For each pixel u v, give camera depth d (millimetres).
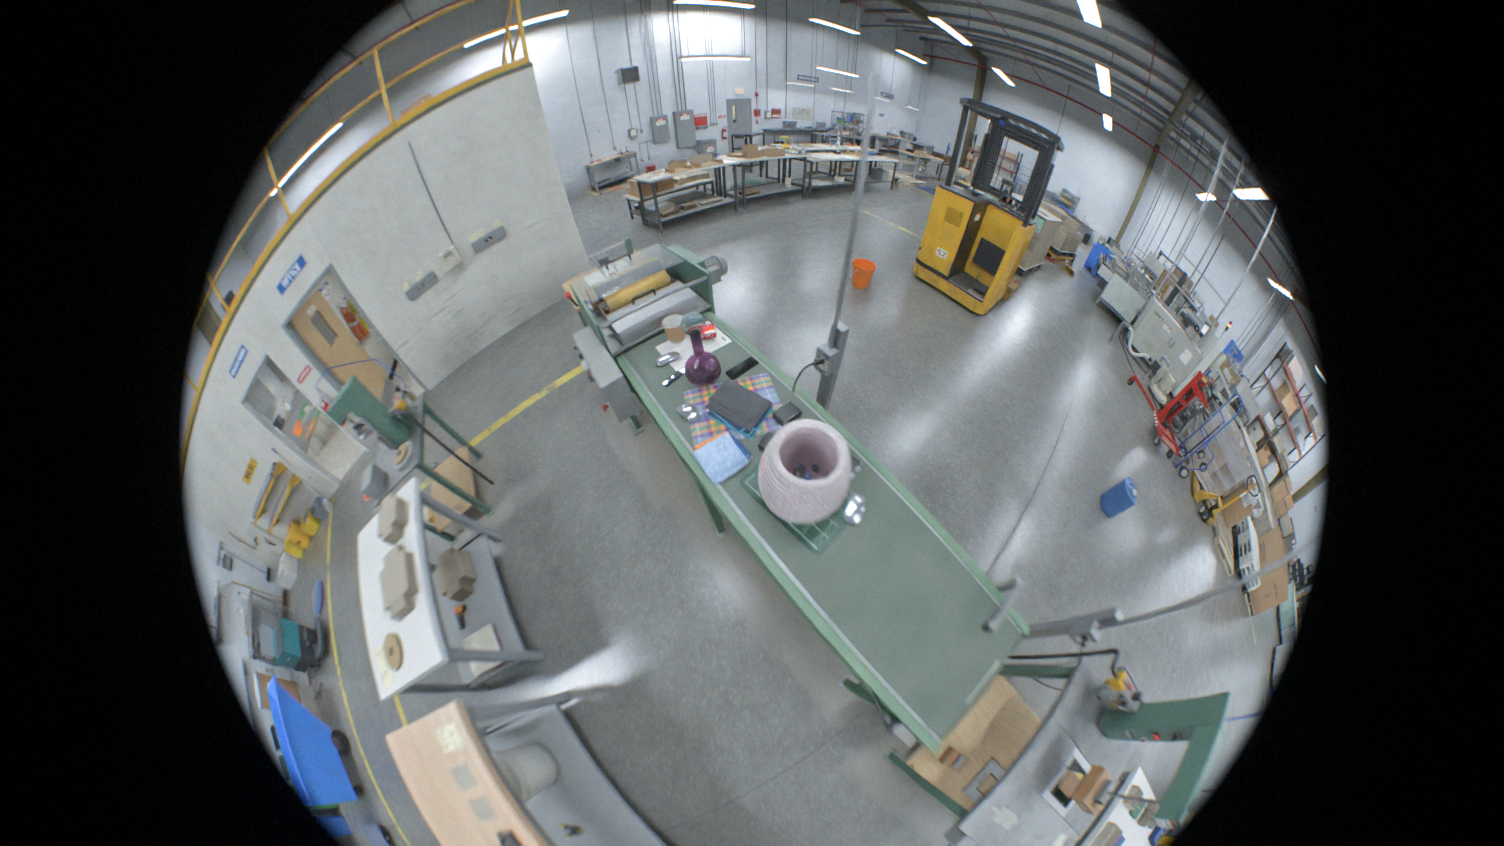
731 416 1179
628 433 2216
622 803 859
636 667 1436
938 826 777
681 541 1821
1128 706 345
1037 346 2789
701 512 1913
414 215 1338
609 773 1070
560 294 3202
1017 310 3160
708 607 1625
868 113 467
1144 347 2789
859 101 8028
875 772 1079
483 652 960
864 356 2575
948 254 2748
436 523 1616
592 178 6372
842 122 6219
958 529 1795
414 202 1248
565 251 2858
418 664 632
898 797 962
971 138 8733
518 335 2961
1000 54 3496
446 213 1597
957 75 6331
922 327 2812
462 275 2173
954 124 8798
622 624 1560
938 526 971
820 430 866
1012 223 2219
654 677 1413
